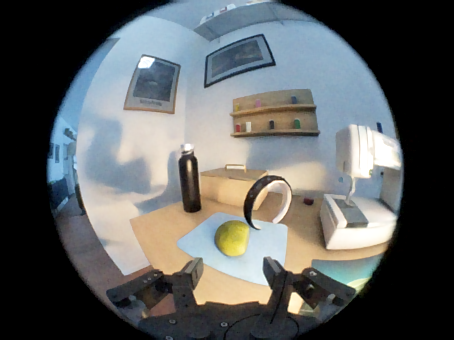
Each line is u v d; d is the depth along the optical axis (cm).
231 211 39.3
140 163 65.6
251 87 53.5
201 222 32.4
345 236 10.8
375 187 17.3
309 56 25.0
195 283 6.4
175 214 36.3
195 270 7.1
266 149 56.8
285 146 50.5
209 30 40.6
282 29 21.4
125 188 56.4
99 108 29.0
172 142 86.8
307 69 30.6
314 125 38.4
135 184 63.1
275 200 46.1
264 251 19.4
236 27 37.2
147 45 32.5
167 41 45.2
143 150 66.5
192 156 36.7
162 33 32.9
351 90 17.3
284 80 41.4
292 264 14.2
